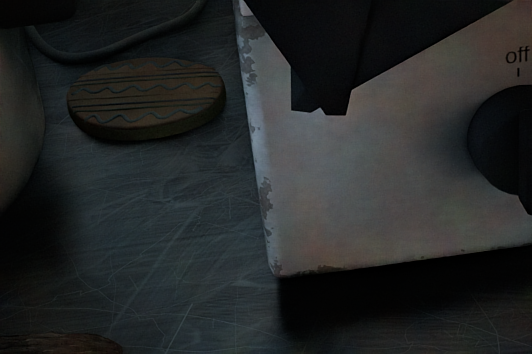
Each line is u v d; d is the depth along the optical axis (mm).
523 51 286
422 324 312
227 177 411
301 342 312
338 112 73
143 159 434
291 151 296
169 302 339
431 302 322
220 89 473
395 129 295
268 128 292
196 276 351
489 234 315
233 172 414
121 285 351
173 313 333
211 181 410
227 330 321
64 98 504
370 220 310
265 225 310
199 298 339
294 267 316
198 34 562
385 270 340
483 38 283
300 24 60
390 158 300
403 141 297
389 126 294
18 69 376
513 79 290
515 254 339
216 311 331
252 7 57
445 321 312
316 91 69
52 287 355
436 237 314
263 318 325
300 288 337
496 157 286
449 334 306
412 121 294
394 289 330
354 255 315
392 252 316
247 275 347
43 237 386
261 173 300
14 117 369
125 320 333
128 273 357
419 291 328
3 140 360
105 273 359
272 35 61
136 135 450
